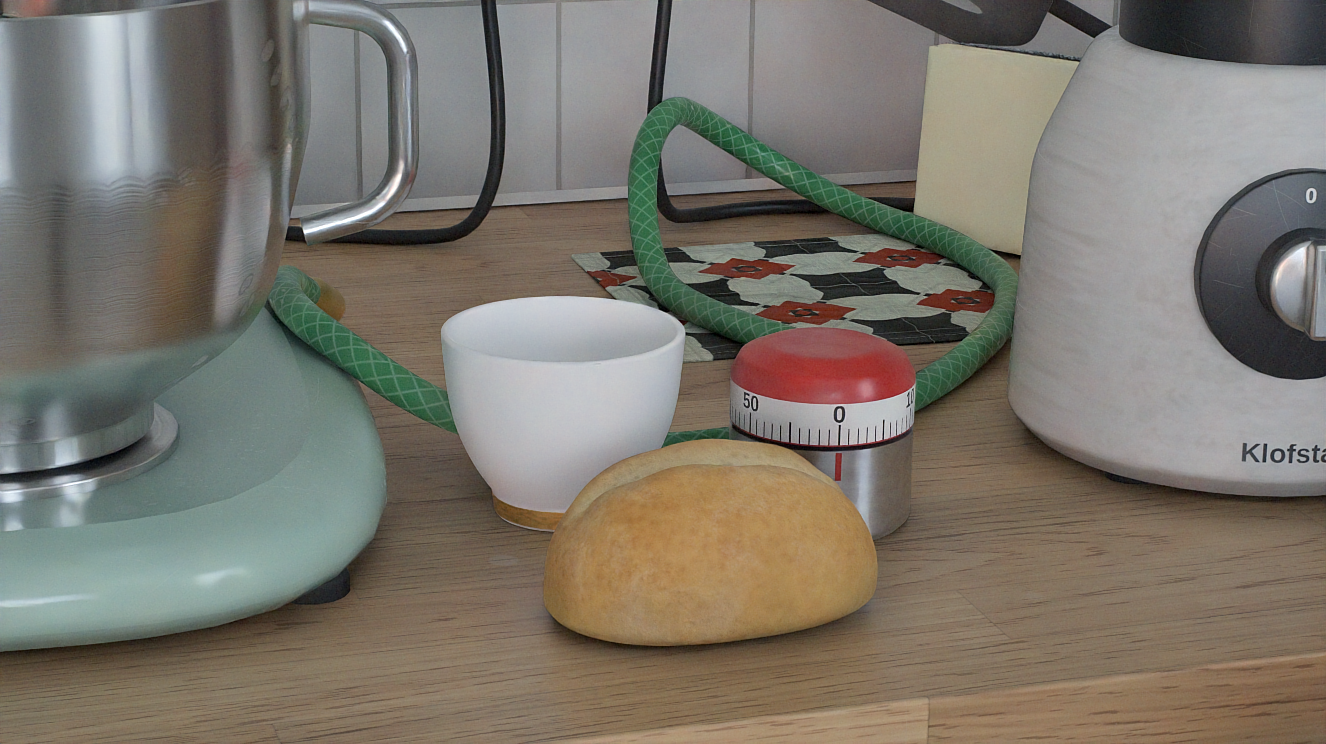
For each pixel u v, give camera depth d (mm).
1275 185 912
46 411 815
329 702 782
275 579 824
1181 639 835
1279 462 936
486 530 917
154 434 883
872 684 799
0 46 748
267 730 763
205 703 780
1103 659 819
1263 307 922
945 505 947
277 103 818
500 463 903
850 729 784
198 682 794
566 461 895
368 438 916
